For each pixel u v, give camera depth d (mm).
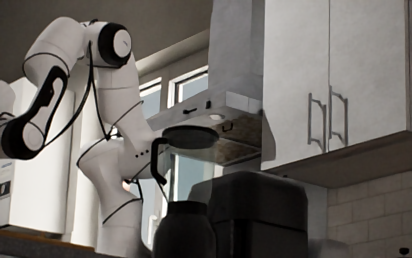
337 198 3814
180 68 4975
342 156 3439
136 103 2874
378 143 3312
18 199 5163
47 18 5926
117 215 2829
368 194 3698
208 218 2705
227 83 3946
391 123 3229
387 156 3440
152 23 5056
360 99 3356
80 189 5291
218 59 4163
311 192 3921
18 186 5176
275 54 3737
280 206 2882
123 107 2853
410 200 3542
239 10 4123
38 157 5277
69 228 5257
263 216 2838
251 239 2800
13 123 2469
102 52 2732
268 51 3772
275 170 3650
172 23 4920
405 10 3291
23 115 2491
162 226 2679
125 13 5272
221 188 2883
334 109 3441
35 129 2487
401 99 3218
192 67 4900
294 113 3591
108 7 5417
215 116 3751
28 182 5214
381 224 3621
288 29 3710
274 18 3785
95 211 5318
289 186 2927
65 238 5246
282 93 3662
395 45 3286
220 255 2828
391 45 3300
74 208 5260
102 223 2841
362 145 3338
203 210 2711
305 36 3631
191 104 3806
